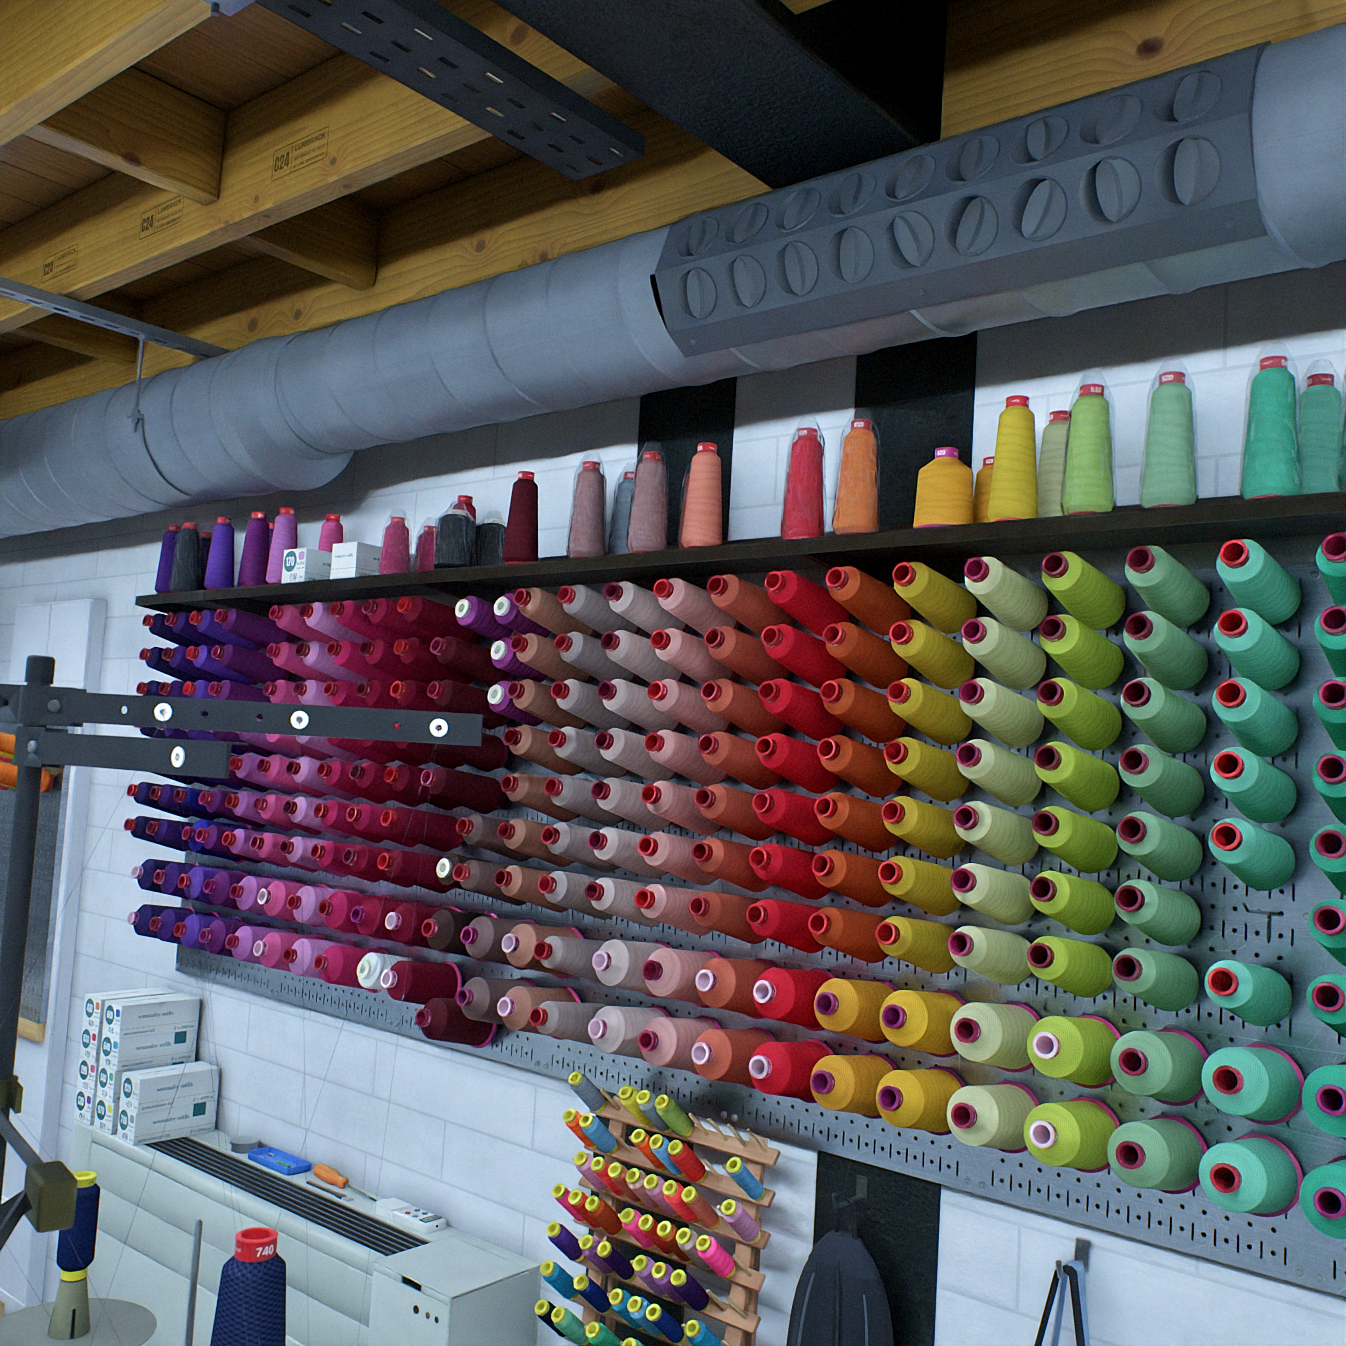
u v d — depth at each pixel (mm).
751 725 1873
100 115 1922
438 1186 2363
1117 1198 1559
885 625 1773
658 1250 1897
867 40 1699
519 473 2167
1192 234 1308
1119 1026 1577
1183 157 1268
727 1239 1942
